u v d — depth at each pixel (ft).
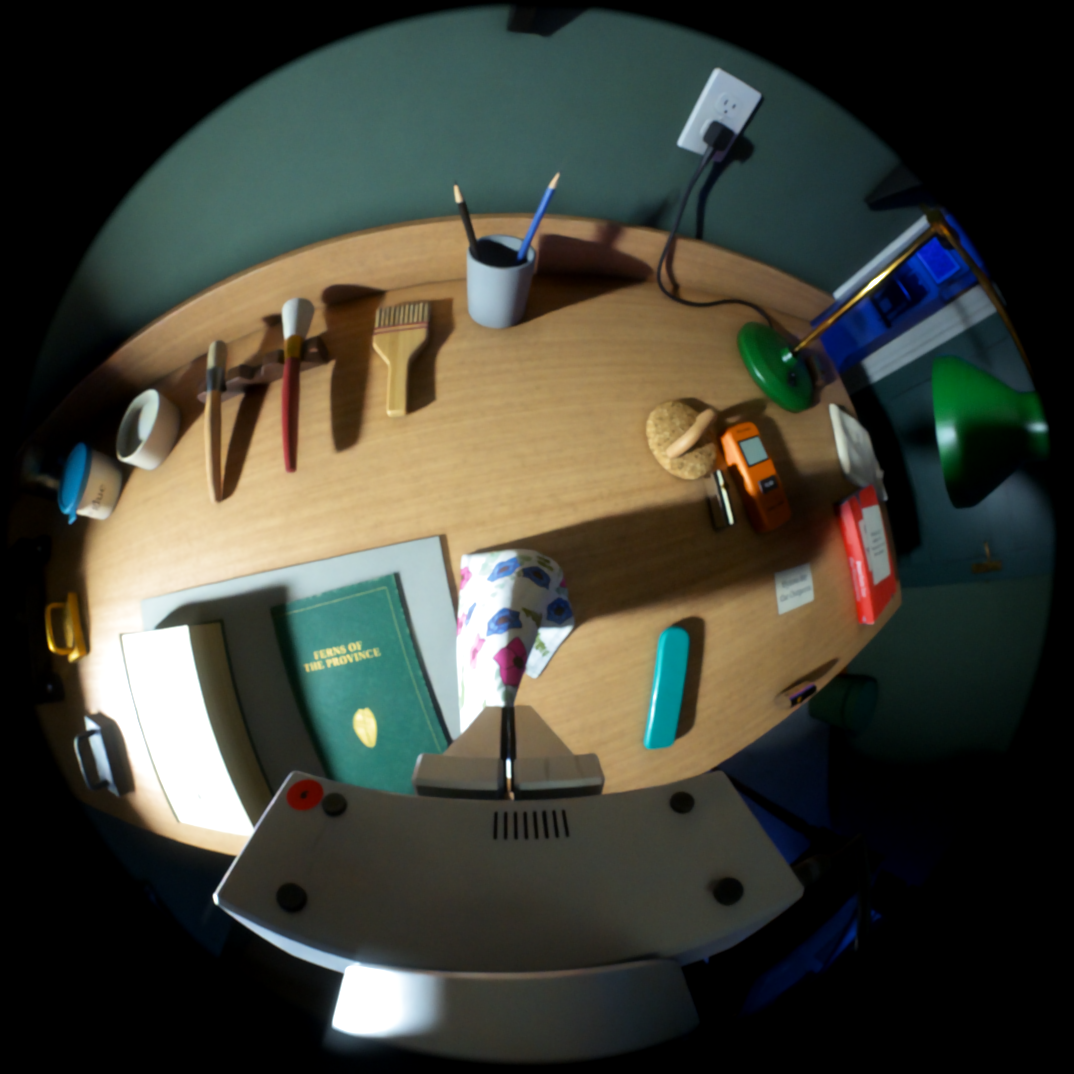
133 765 0.519
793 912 0.975
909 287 6.542
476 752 0.272
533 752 0.276
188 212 0.344
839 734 4.097
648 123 0.511
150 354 0.666
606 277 1.236
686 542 1.063
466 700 0.564
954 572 2.044
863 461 1.352
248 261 0.675
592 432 1.070
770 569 1.114
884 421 2.879
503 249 0.887
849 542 1.186
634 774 0.904
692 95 0.362
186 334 0.720
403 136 0.484
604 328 1.167
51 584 0.501
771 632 1.072
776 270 1.142
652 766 0.917
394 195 0.697
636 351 1.171
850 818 3.400
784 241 0.993
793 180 0.607
